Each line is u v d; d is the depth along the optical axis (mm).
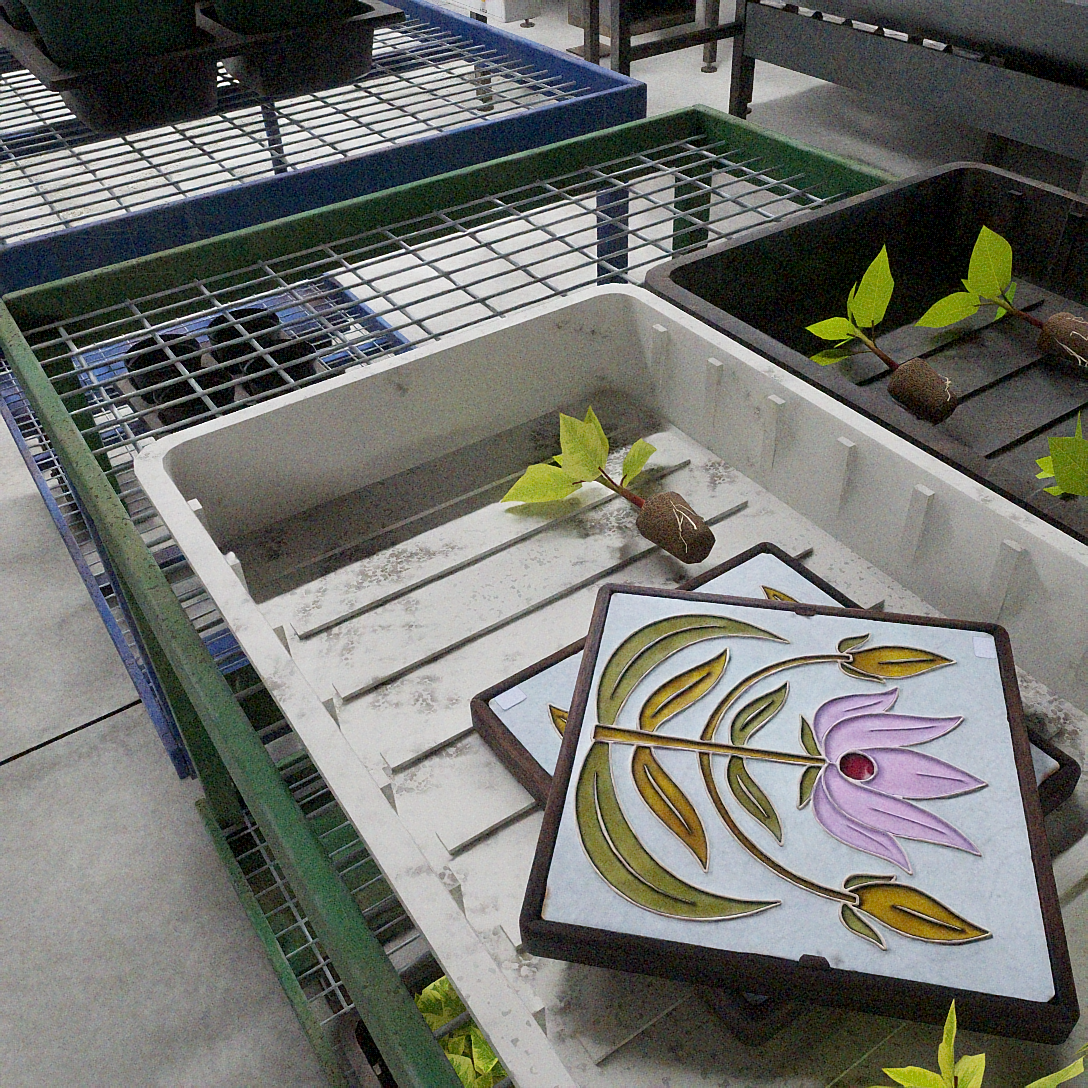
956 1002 296
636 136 911
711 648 407
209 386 1563
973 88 2405
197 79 1006
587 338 581
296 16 1027
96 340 741
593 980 335
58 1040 1138
